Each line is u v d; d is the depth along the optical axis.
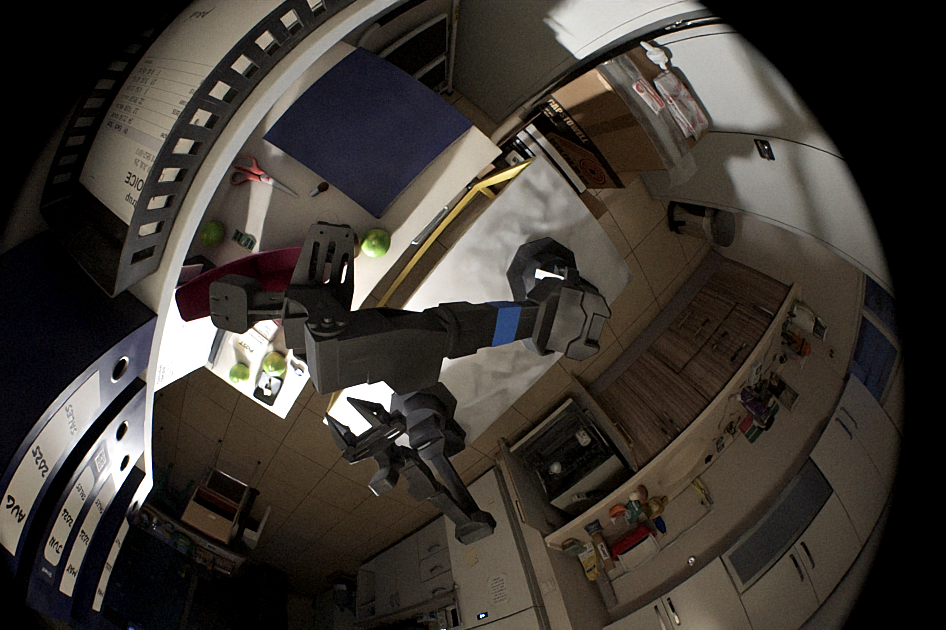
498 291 0.720
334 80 0.303
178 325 0.441
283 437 2.004
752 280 1.079
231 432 1.927
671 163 0.565
